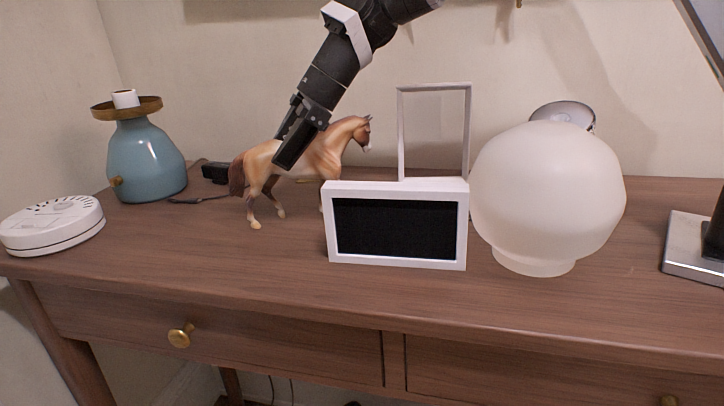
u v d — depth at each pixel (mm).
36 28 708
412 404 1077
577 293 421
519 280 447
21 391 714
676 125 651
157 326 556
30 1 696
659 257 467
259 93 814
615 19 611
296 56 762
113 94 657
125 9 808
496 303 416
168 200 687
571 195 375
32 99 708
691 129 648
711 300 399
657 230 518
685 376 379
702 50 394
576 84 663
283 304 442
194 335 543
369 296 439
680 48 606
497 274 459
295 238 560
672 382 386
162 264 523
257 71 795
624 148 686
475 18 658
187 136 905
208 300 471
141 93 886
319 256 516
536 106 693
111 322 580
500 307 410
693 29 380
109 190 765
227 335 525
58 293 582
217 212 650
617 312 393
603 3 606
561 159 381
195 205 679
